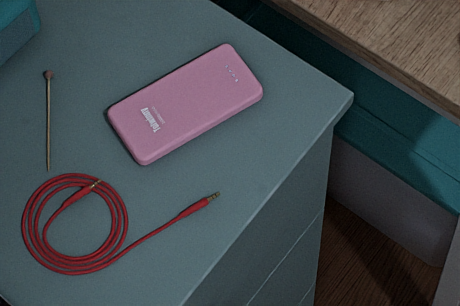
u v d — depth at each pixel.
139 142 1.181
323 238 2.033
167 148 1.180
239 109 1.201
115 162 1.189
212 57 1.219
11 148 1.198
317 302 1.986
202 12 1.260
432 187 1.735
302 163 1.201
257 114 1.208
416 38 1.311
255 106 1.212
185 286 1.133
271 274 1.420
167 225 1.156
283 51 1.238
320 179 1.357
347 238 2.033
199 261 1.143
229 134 1.199
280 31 1.850
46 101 1.219
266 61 1.233
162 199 1.171
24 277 1.140
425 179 1.740
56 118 1.211
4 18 1.181
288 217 1.332
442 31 1.314
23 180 1.183
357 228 2.040
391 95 1.799
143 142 1.180
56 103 1.218
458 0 1.330
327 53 1.832
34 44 1.248
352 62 1.824
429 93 1.296
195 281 1.135
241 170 1.182
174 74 1.212
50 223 1.163
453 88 1.284
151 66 1.234
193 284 1.133
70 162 1.190
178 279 1.136
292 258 1.465
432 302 1.814
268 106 1.211
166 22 1.255
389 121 1.781
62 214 1.166
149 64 1.235
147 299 1.128
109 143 1.198
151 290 1.132
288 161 1.185
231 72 1.211
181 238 1.153
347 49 1.421
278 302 1.540
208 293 1.231
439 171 1.745
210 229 1.157
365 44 1.309
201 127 1.187
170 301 1.127
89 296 1.131
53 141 1.200
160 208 1.167
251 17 1.861
